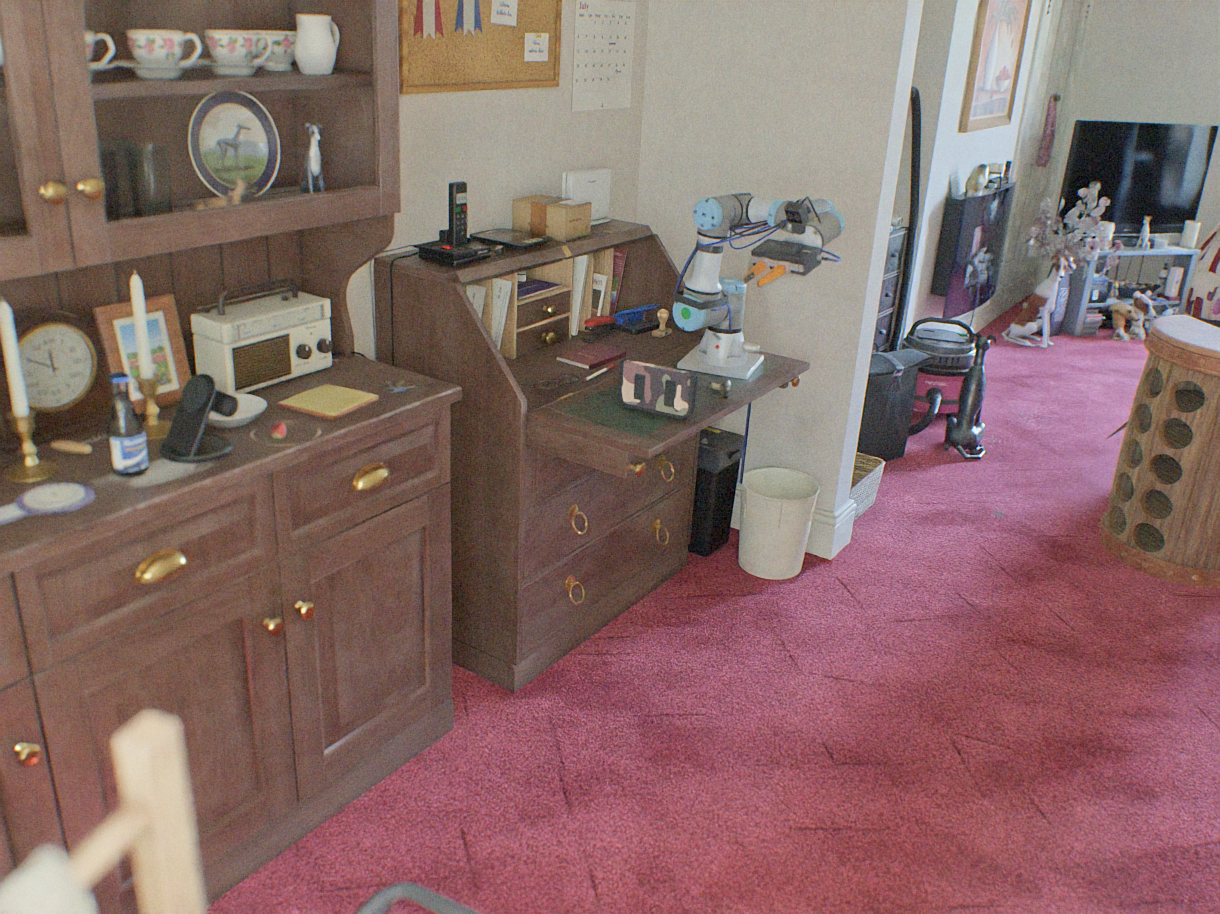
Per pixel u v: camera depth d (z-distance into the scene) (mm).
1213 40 6058
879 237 3051
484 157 2765
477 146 2731
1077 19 6196
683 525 3217
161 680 1757
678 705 2650
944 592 3245
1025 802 2377
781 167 3112
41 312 1758
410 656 2304
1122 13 6278
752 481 3341
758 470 3343
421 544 2246
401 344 2523
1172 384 3237
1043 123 6098
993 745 2563
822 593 3202
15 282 1792
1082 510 3853
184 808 631
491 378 2392
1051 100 6065
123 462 1680
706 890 2093
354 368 2244
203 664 1824
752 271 2232
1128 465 3440
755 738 2545
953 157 4885
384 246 2148
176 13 1905
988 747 2555
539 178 2977
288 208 1880
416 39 2449
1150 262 6597
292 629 1981
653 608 3073
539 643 2697
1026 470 4175
